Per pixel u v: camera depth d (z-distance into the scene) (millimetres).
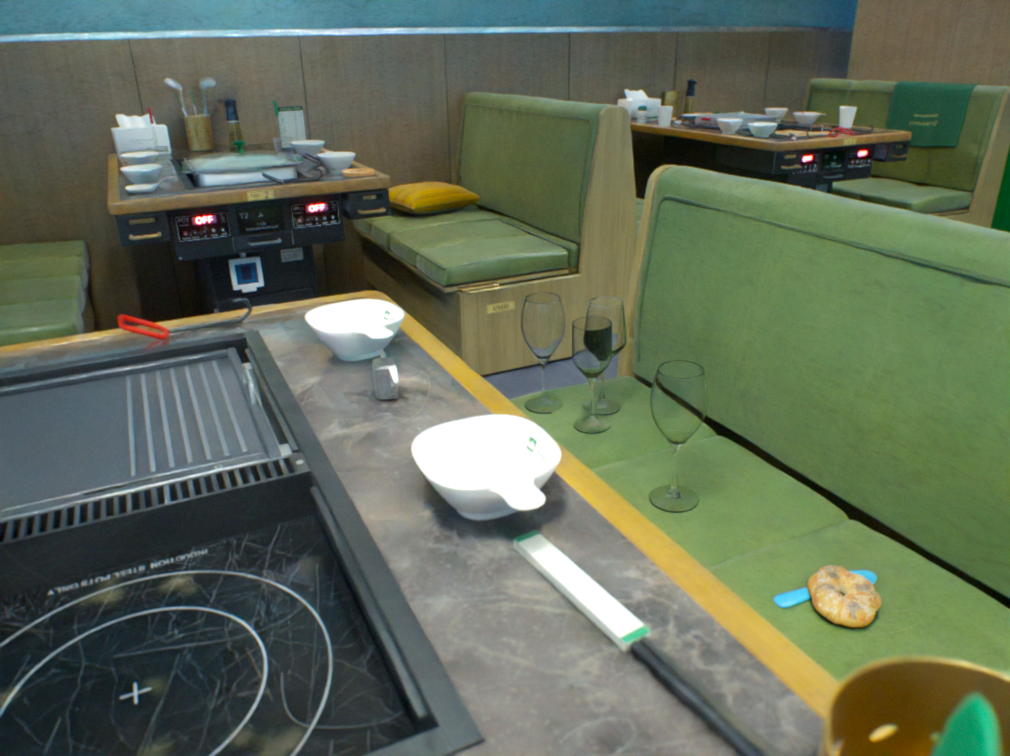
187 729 492
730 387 1403
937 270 1018
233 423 821
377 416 800
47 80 2851
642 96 3893
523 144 3071
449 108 3587
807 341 1218
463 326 2634
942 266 1006
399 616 514
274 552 667
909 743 311
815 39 4396
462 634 500
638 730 427
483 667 473
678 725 429
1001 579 987
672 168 1529
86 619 590
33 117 2874
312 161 2583
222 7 3038
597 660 477
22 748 479
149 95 3021
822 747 269
